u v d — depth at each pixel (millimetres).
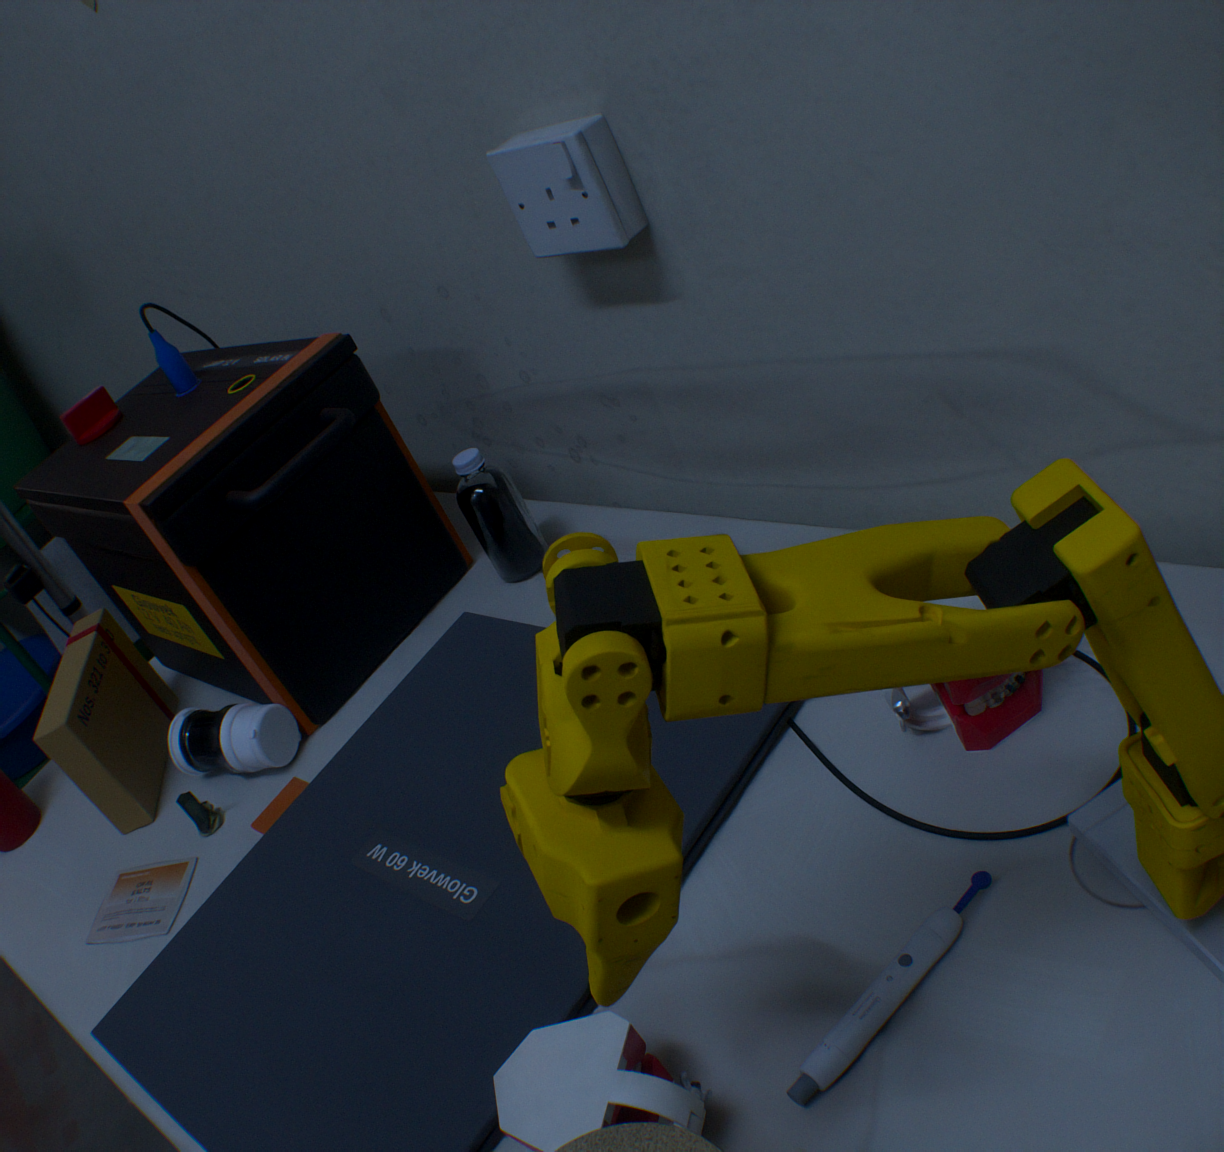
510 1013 563
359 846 714
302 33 795
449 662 834
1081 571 307
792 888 576
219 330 1203
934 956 497
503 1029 557
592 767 314
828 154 620
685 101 651
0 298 1549
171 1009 663
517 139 729
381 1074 563
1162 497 641
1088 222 551
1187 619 598
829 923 550
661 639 309
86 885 832
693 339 794
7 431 1566
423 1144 519
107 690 878
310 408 817
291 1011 623
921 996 496
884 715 644
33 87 1076
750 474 859
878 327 688
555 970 574
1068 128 521
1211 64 452
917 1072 467
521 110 732
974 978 491
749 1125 480
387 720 809
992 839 544
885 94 571
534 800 357
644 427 895
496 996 575
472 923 623
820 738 651
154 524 748
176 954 702
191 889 776
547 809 353
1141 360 588
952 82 542
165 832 845
